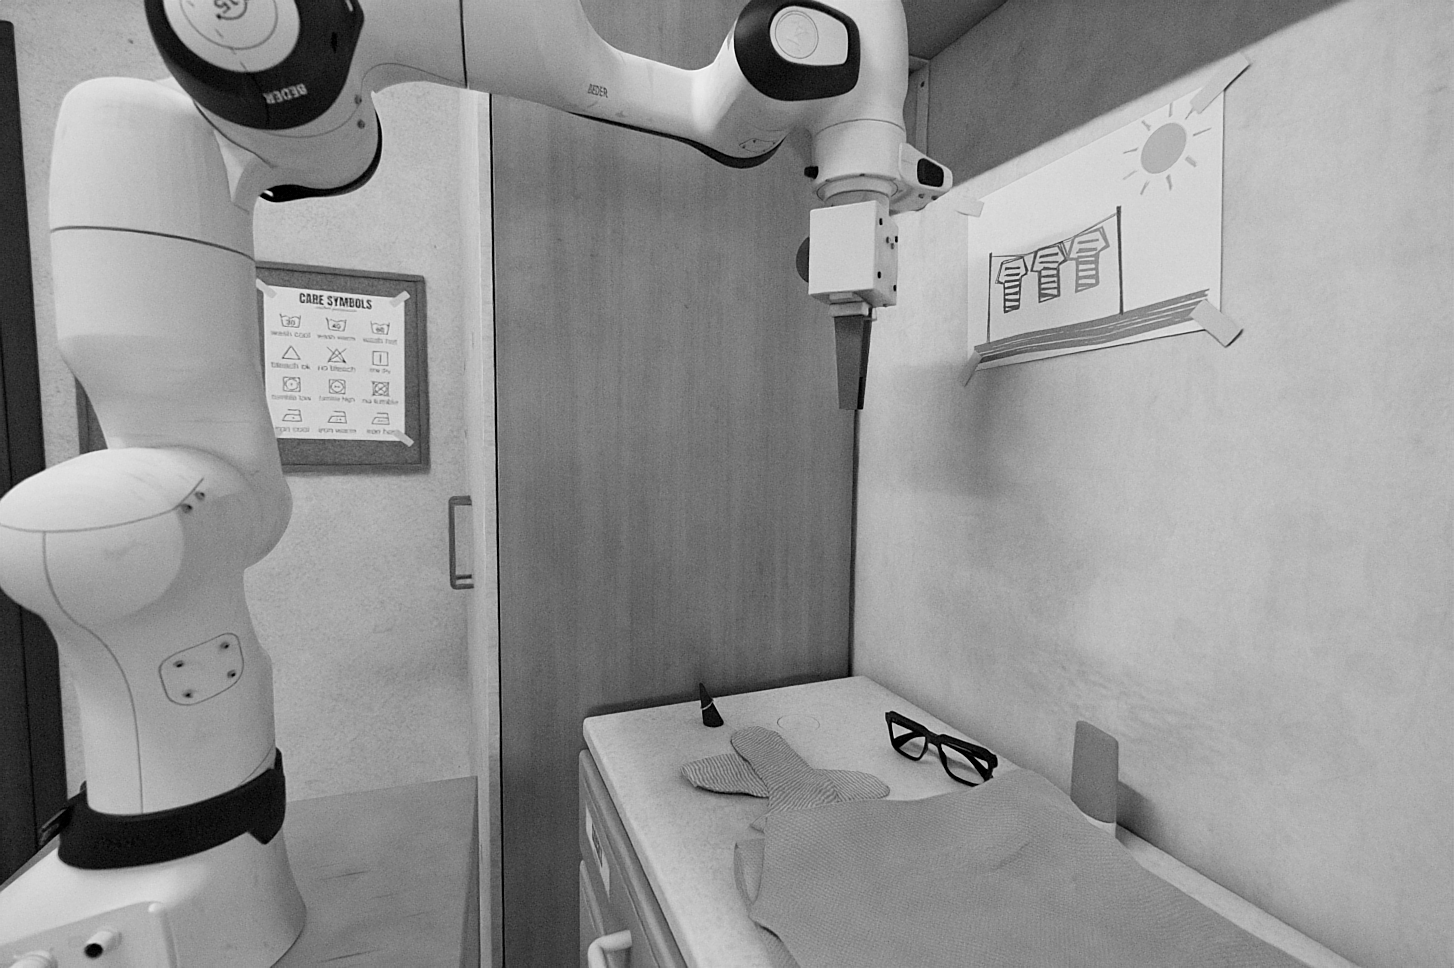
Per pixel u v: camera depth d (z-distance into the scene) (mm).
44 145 1435
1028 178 759
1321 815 518
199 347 456
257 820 501
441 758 1838
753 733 832
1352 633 497
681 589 978
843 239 606
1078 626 712
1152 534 636
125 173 428
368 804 720
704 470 977
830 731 851
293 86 417
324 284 1640
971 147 841
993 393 815
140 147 432
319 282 1635
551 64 529
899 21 599
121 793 454
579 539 915
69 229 433
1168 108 613
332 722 1729
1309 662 522
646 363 932
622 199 902
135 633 418
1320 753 517
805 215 1009
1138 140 639
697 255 948
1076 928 489
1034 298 754
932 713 930
